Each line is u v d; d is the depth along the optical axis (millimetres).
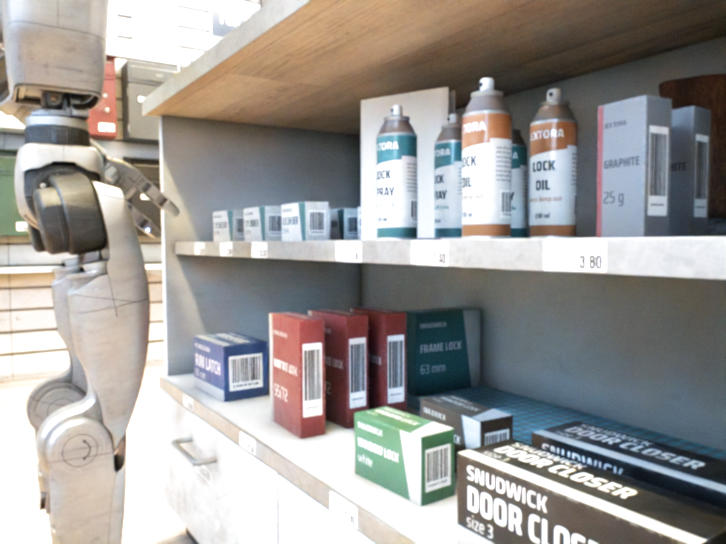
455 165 799
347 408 942
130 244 845
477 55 895
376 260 688
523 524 521
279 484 825
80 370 1044
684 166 519
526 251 506
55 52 859
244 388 1127
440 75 1002
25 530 1380
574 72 990
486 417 735
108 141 3044
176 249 1316
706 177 529
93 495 842
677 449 591
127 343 855
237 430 946
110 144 3049
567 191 671
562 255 475
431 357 1149
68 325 1032
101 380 843
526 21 759
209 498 1066
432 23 763
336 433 923
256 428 951
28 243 2886
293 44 840
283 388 946
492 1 694
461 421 750
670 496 483
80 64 881
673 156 526
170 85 1127
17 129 2735
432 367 1151
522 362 1133
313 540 749
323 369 910
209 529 1071
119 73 3059
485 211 624
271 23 766
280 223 1073
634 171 483
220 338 1188
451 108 897
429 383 1149
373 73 987
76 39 863
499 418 734
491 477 549
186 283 1340
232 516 976
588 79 996
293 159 1464
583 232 1013
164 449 1296
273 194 1441
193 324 1352
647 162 476
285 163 1454
